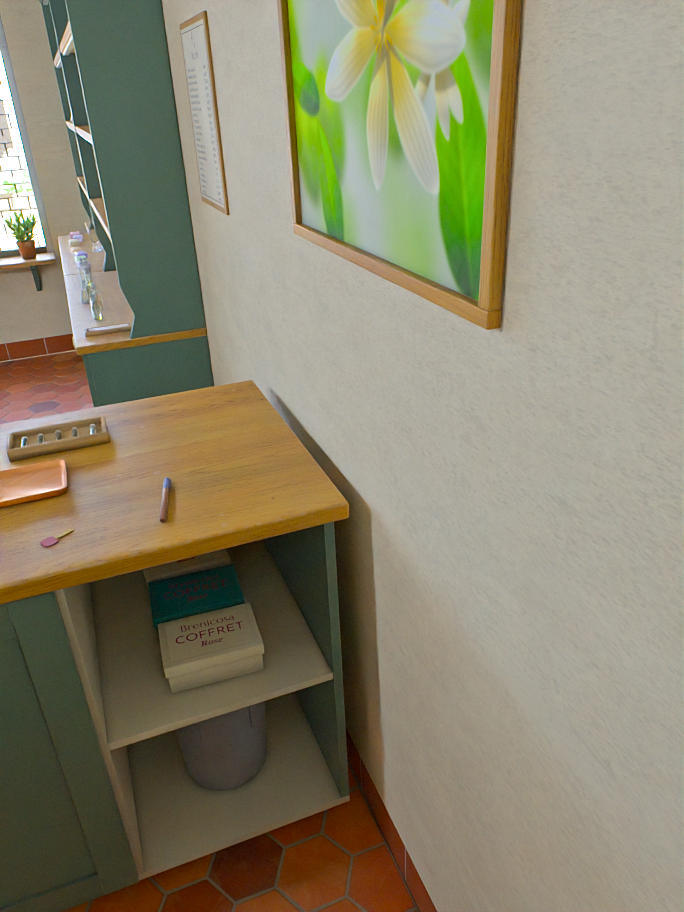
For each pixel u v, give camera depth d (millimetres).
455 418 871
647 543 592
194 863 1604
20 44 4122
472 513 881
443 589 1016
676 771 618
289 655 1482
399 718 1339
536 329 677
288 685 1407
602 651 684
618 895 747
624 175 532
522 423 733
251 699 1383
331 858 1599
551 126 597
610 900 764
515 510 782
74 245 4072
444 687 1090
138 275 2364
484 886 1105
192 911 1509
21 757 1223
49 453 1440
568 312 627
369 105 903
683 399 523
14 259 4527
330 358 1282
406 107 813
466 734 1047
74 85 3060
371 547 1285
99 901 1537
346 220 1057
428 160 791
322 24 990
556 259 627
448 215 775
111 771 1326
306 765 1694
